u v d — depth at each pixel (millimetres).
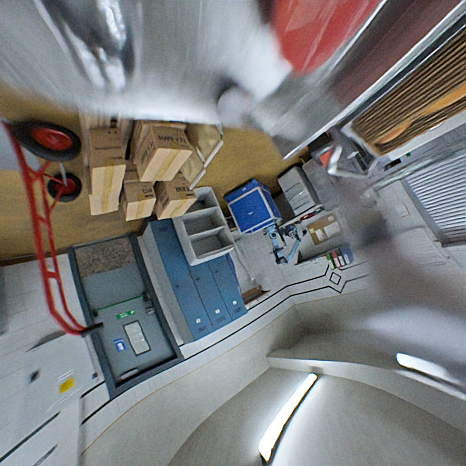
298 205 2979
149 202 1323
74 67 163
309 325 4035
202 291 2661
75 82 171
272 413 2099
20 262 2001
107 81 138
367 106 333
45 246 2035
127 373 2215
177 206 1489
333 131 401
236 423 2152
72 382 1793
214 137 1027
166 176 1113
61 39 124
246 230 2921
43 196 1048
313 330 3966
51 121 876
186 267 2671
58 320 663
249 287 3807
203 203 2891
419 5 216
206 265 2844
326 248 3459
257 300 3616
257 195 2827
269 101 312
